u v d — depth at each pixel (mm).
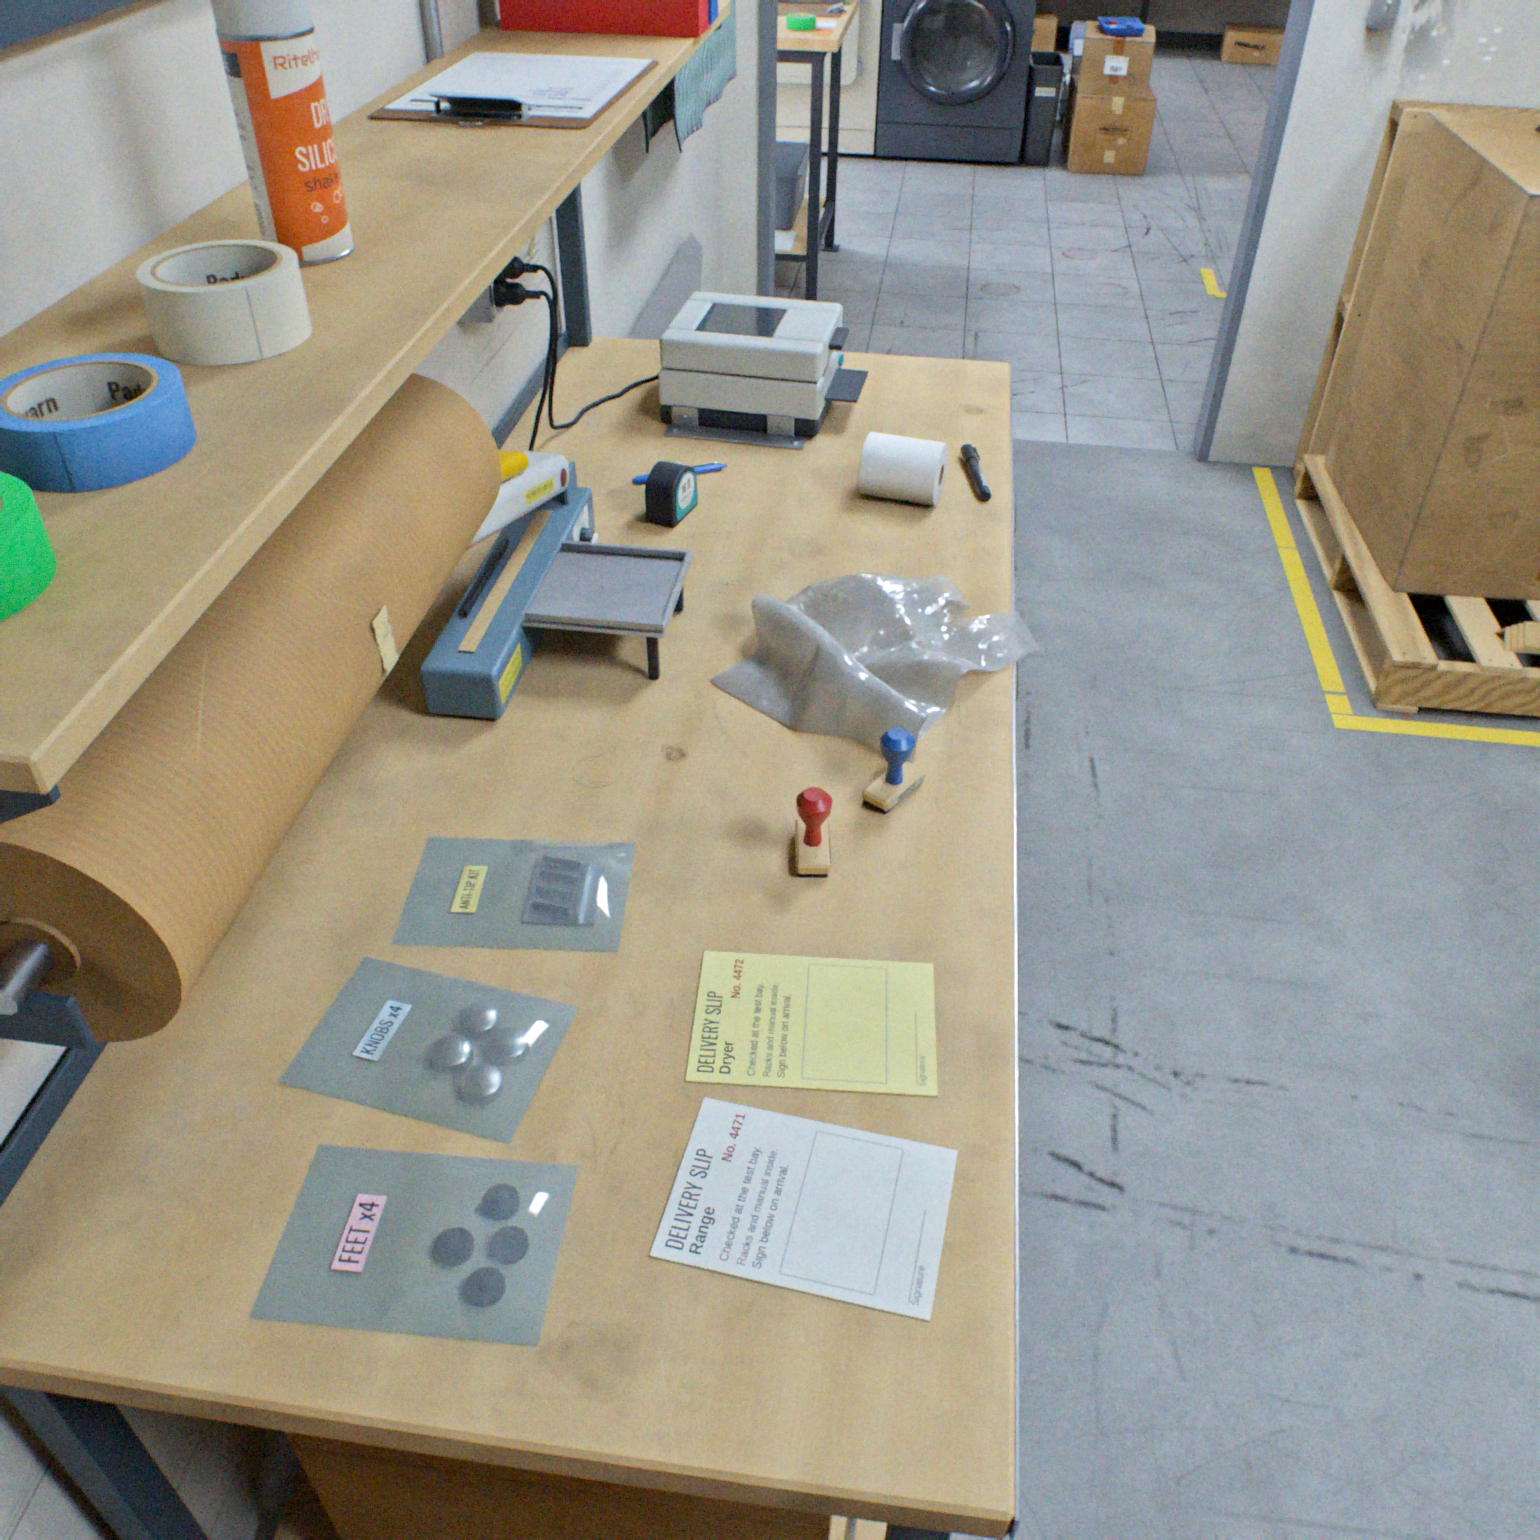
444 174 1163
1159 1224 1945
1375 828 2634
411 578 1005
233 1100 1022
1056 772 2759
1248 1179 2006
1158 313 4826
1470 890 2499
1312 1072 2164
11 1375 868
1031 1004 2271
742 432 1938
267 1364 860
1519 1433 1709
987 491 1780
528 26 1662
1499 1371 1774
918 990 1115
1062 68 6060
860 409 2016
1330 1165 2026
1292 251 3489
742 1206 954
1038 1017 2249
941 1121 1015
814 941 1160
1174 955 2363
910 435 1948
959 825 1280
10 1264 911
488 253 999
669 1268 918
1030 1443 1698
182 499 693
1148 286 5047
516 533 1578
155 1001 744
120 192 998
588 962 1138
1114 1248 1915
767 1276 912
